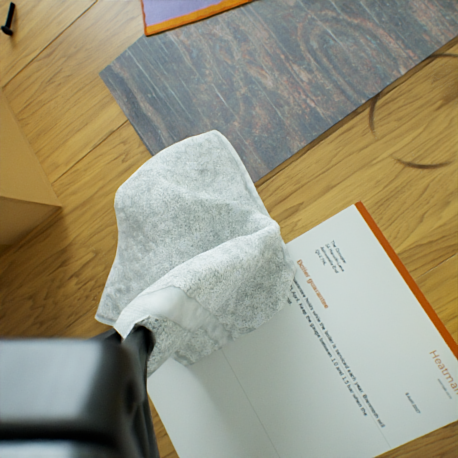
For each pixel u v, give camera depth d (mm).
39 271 321
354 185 259
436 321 238
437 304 240
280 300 248
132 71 310
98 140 316
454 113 246
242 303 258
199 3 297
